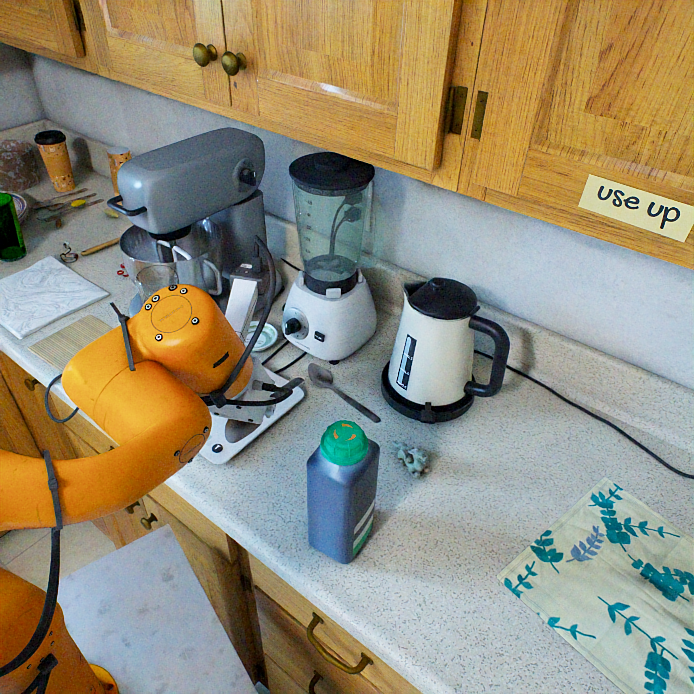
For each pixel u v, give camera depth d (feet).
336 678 3.242
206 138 3.712
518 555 2.739
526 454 3.224
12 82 5.818
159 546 3.230
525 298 3.572
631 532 2.854
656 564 2.724
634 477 3.122
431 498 2.977
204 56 2.642
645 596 2.600
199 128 4.708
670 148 1.745
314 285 3.587
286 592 3.050
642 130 1.761
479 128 2.140
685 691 2.299
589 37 1.732
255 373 2.114
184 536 3.734
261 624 3.636
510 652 2.398
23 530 6.083
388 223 3.959
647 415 3.371
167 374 1.641
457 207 3.550
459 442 3.277
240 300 2.129
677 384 3.216
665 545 2.804
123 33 3.068
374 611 2.514
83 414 3.457
